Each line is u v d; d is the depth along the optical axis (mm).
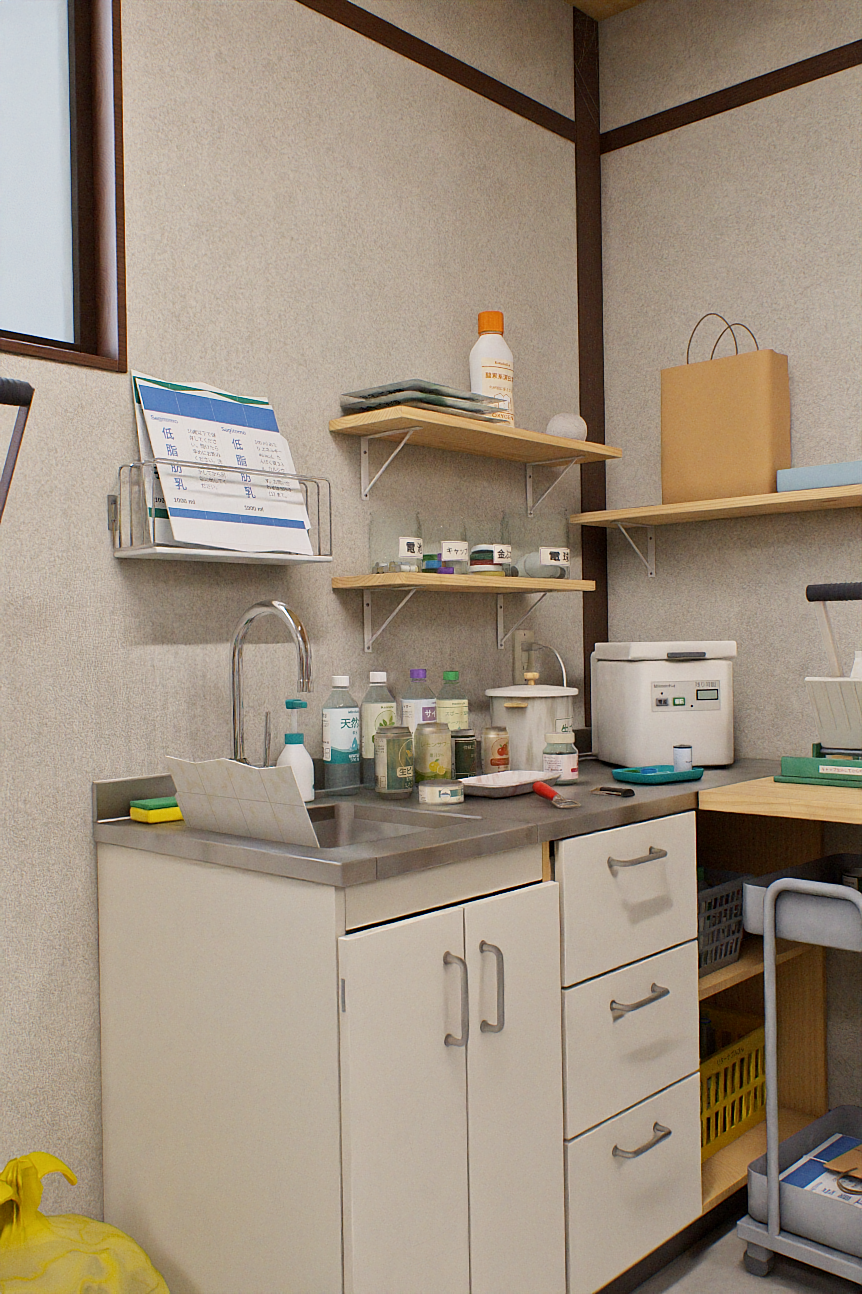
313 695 2153
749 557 2593
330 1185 1467
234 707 1921
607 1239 1846
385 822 1936
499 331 2382
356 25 2244
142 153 1895
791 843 2512
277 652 2091
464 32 2482
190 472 1879
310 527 2030
